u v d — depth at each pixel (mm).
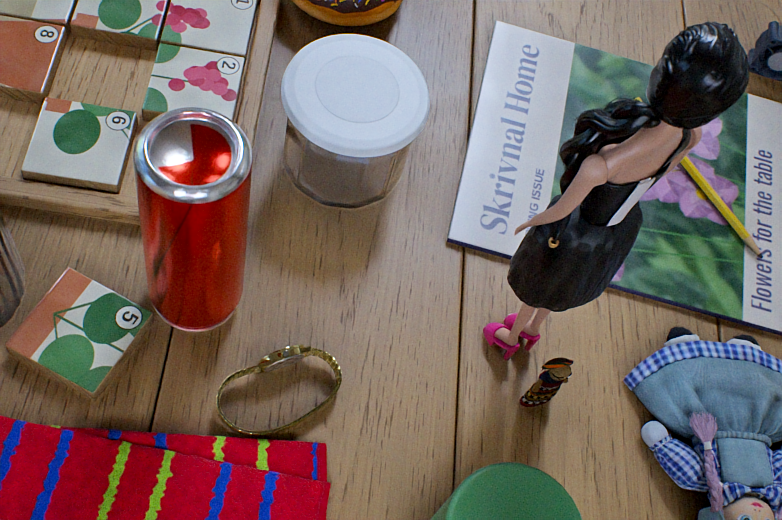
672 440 577
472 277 627
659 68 378
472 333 606
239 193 458
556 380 545
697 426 566
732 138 721
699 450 575
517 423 581
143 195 456
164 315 559
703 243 667
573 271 474
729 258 664
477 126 683
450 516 444
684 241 664
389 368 584
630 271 644
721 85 358
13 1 649
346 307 600
